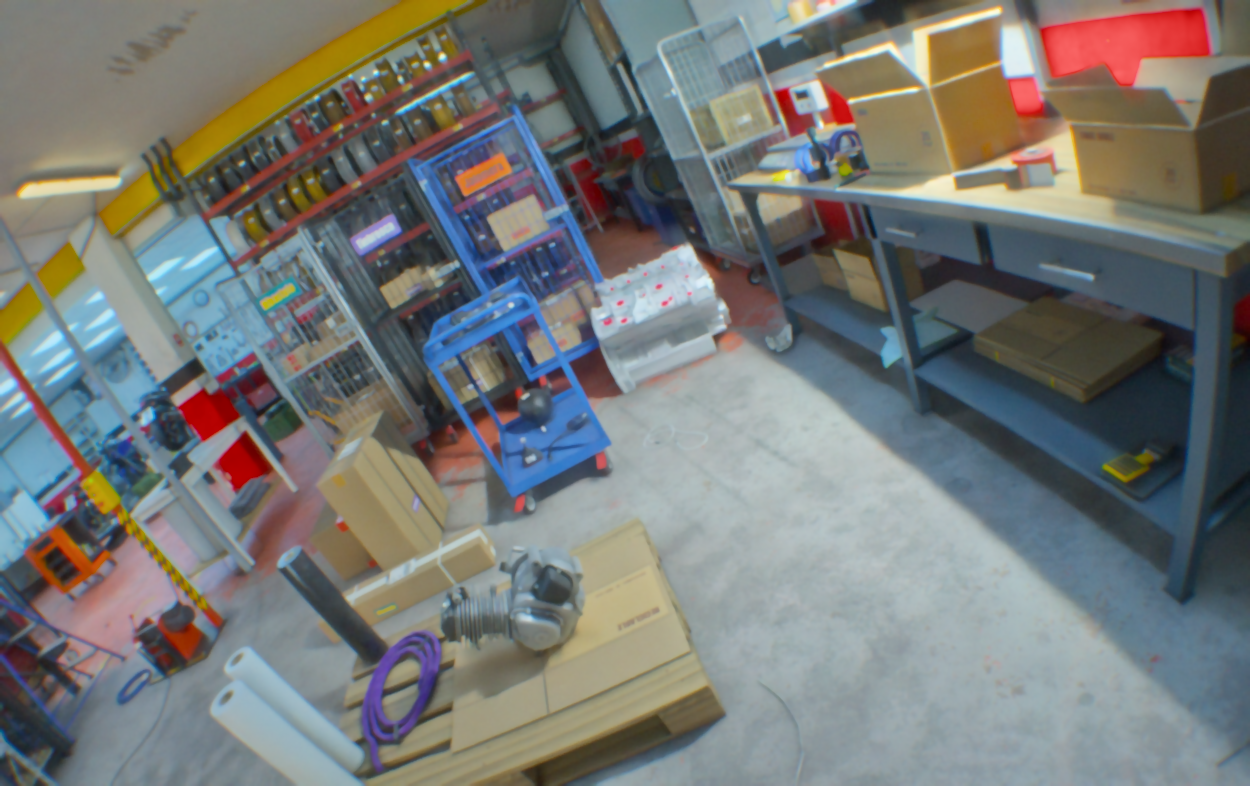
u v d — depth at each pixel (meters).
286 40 3.806
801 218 3.835
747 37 3.187
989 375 1.733
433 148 5.132
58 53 2.041
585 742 1.387
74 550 5.767
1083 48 1.303
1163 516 1.033
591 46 6.988
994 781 0.985
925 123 1.414
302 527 4.012
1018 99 1.688
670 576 1.973
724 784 1.273
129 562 6.073
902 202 1.455
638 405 3.186
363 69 5.618
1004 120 1.391
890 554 1.617
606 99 7.923
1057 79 0.931
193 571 3.789
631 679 1.482
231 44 3.309
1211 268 0.657
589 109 9.397
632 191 6.610
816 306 2.752
